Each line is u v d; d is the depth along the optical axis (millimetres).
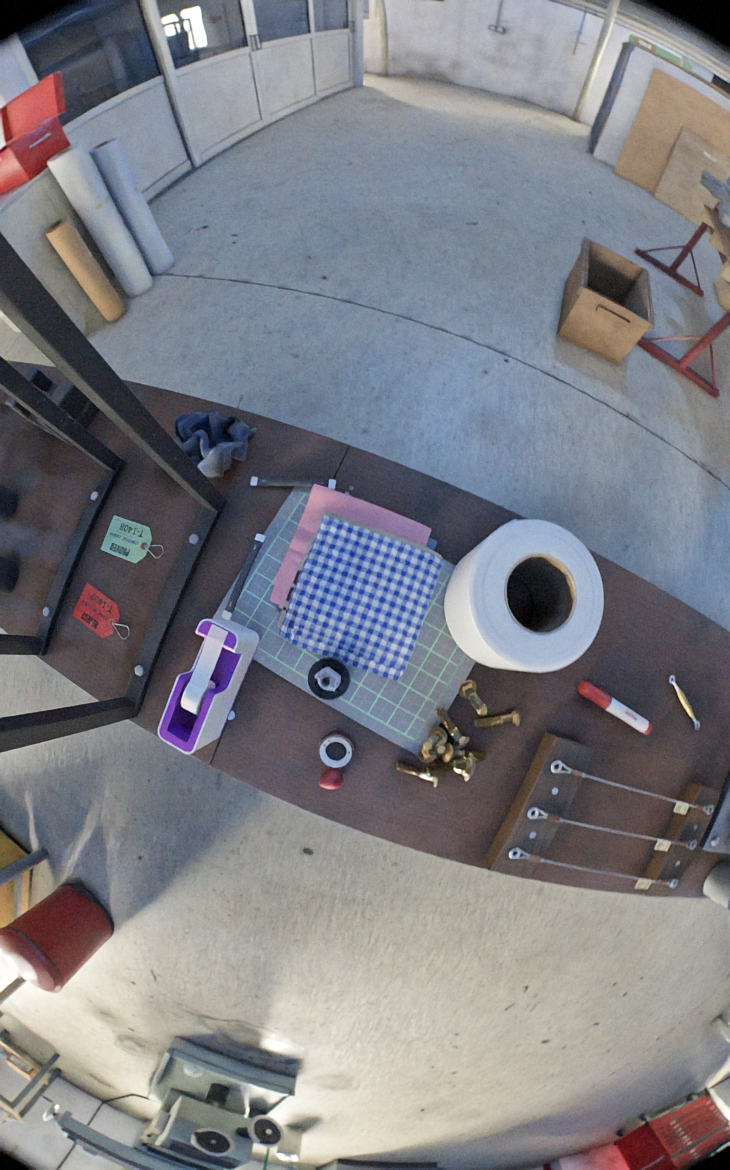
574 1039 960
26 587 496
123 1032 967
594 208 1550
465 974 1059
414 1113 885
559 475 1286
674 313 1422
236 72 1009
